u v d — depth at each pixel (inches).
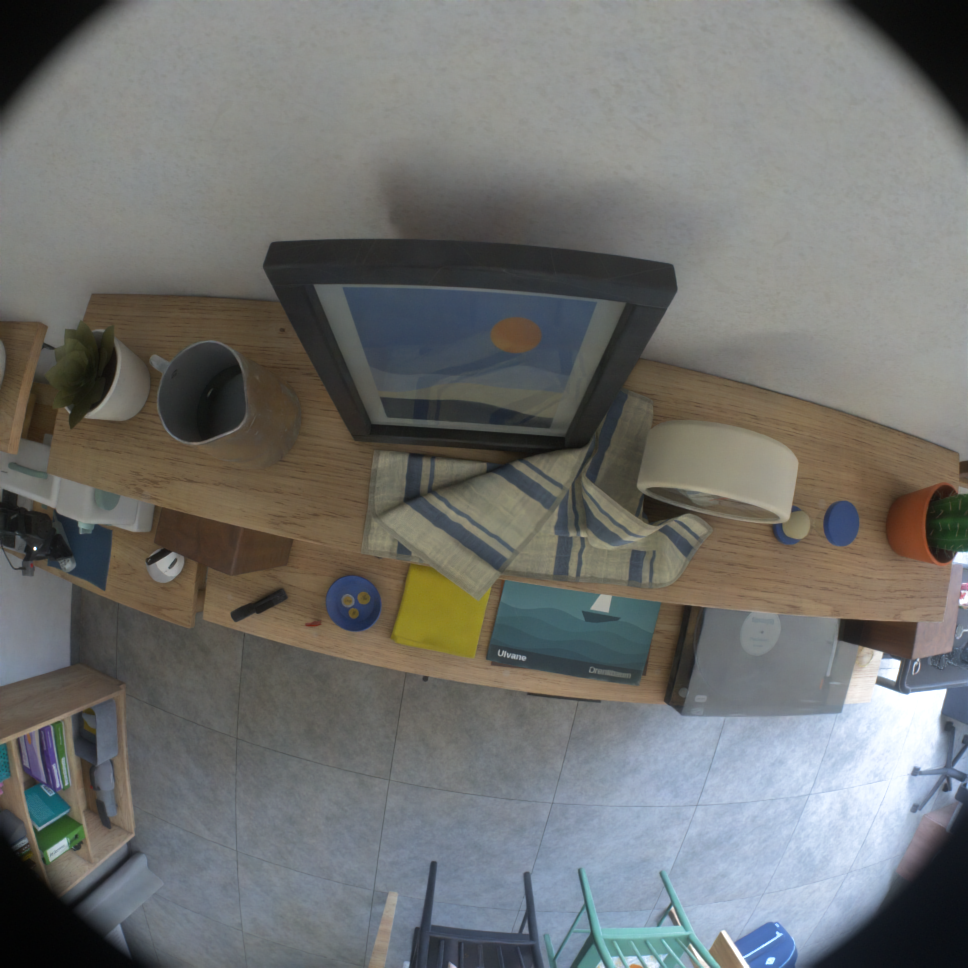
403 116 7.71
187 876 65.63
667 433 13.58
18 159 7.59
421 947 46.08
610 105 6.66
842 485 17.16
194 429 15.19
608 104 6.65
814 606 16.72
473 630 40.12
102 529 43.23
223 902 65.20
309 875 66.60
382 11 5.20
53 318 22.08
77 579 42.74
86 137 7.51
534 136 7.84
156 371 17.45
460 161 8.92
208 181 9.98
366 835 67.73
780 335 13.13
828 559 16.89
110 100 6.48
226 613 40.40
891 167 5.50
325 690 70.17
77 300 18.96
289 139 8.49
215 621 40.32
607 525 15.85
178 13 4.67
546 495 16.38
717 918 65.25
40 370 41.02
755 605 16.73
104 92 6.18
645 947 48.85
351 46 5.96
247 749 68.97
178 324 17.63
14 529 34.53
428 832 67.92
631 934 50.34
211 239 13.08
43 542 38.21
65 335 14.56
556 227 10.77
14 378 22.28
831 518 13.50
